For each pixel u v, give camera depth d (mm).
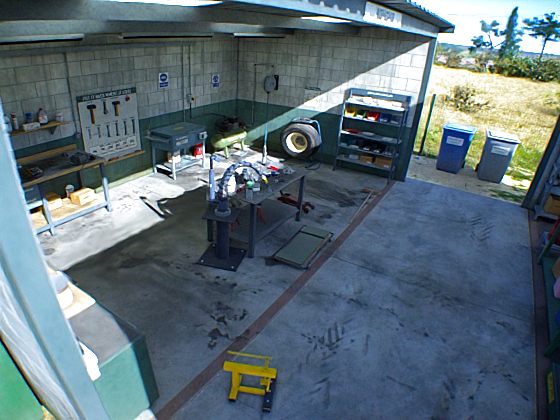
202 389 2497
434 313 3293
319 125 6887
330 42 6110
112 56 4947
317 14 1975
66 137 4790
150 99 5804
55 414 2033
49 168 4251
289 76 6818
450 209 5412
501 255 4227
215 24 4717
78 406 1325
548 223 5033
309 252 4097
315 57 6377
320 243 4294
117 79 5156
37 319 1058
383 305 3411
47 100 4382
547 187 4965
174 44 5740
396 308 3369
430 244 4464
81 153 4375
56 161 4481
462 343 2923
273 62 6882
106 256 4011
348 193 5850
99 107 5043
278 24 3839
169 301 3388
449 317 3236
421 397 2434
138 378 2022
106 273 3726
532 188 5345
